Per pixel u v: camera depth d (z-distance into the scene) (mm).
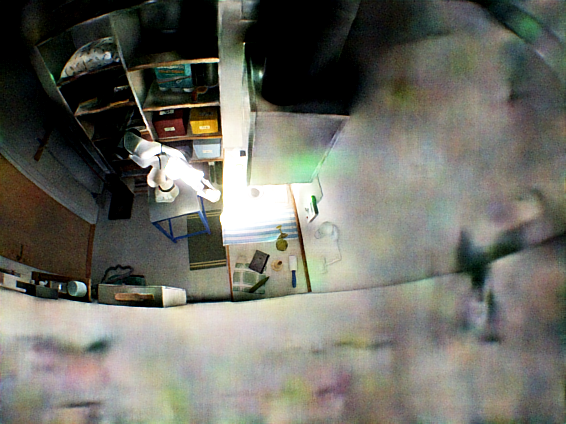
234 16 834
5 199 750
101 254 1966
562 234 118
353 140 786
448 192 391
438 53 339
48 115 1147
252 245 1483
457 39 274
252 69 832
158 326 348
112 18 647
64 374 59
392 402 53
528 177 196
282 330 272
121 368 103
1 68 427
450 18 265
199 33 1009
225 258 2240
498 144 252
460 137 341
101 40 880
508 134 226
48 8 478
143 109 1284
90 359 102
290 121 778
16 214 875
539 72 124
